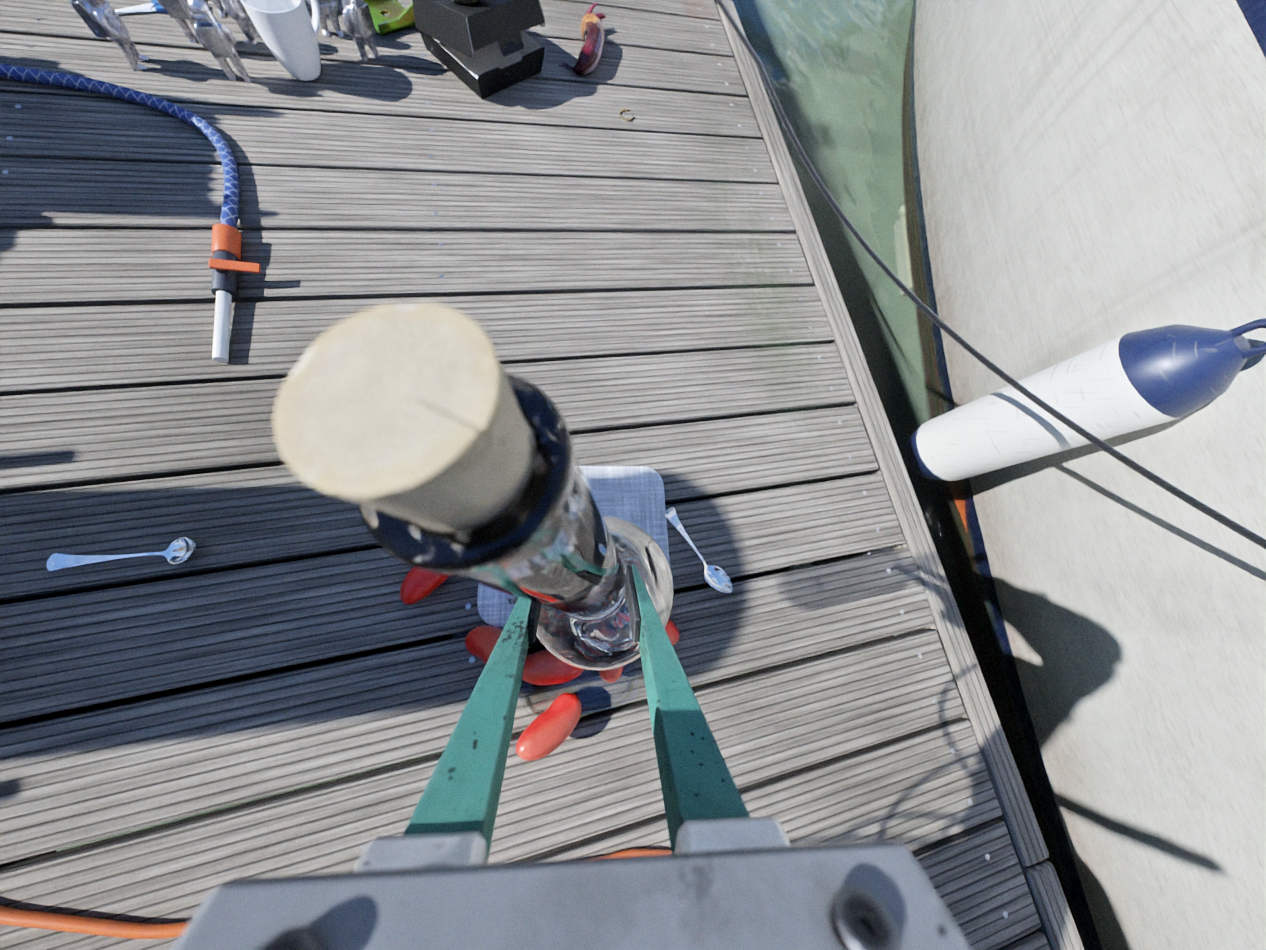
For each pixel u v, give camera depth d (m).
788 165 0.903
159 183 0.630
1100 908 0.893
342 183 0.688
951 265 1.283
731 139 0.895
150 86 0.675
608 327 0.701
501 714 0.093
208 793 0.442
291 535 0.526
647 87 0.899
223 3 0.685
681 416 0.677
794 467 0.688
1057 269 0.885
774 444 0.694
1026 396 0.687
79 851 0.416
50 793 0.420
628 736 0.529
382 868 0.063
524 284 0.695
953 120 1.296
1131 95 0.759
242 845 0.435
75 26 0.682
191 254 0.607
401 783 0.474
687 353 0.715
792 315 0.783
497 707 0.094
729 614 0.598
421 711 0.497
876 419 0.747
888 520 0.691
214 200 0.638
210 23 0.632
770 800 0.537
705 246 0.793
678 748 0.088
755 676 0.582
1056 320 0.886
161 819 0.430
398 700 0.496
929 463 0.943
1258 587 0.601
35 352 0.534
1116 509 0.775
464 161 0.747
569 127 0.827
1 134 0.608
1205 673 0.663
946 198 1.319
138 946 0.401
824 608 0.627
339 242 0.656
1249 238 0.610
